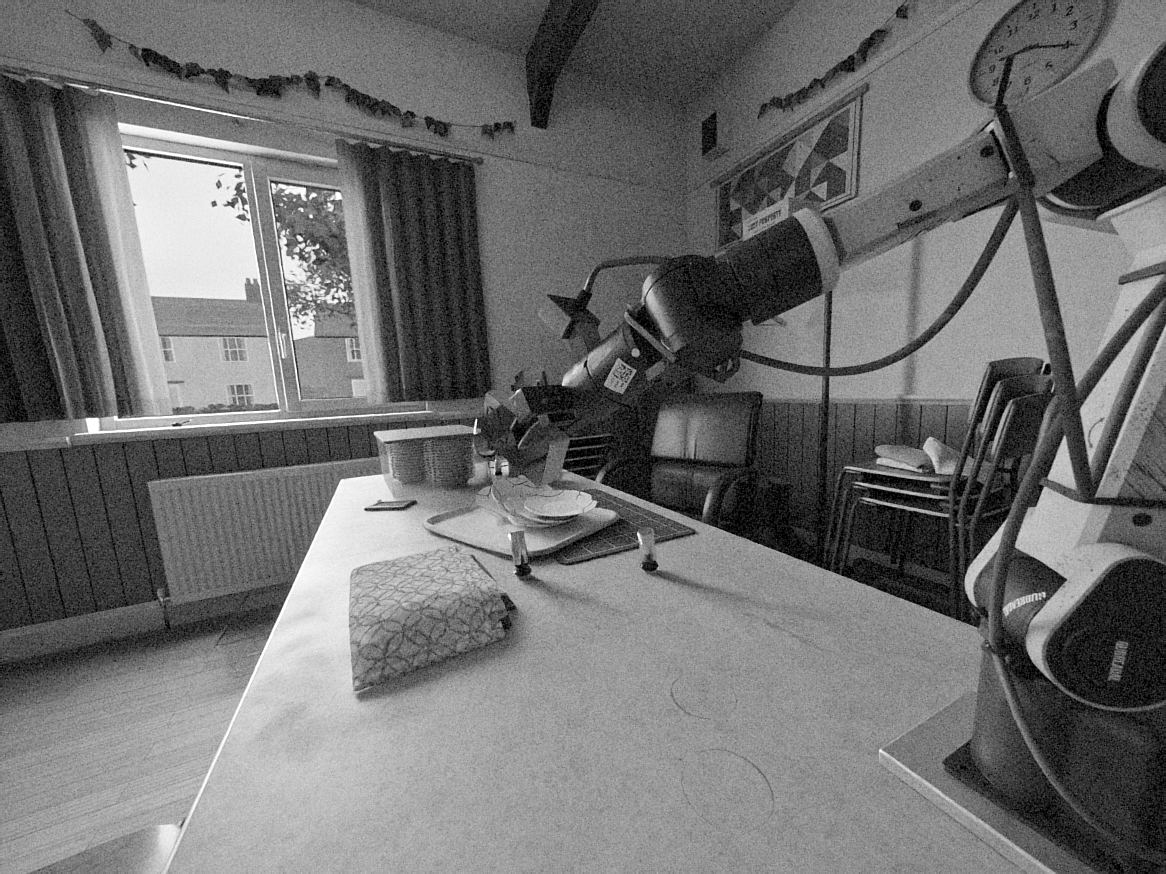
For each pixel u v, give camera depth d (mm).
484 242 2477
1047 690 255
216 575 1999
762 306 286
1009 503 1411
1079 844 246
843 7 2003
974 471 1236
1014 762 271
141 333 1806
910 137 1819
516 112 2481
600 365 351
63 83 1640
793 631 496
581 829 284
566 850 272
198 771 1198
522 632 521
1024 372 1298
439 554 666
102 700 1513
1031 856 244
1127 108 198
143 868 541
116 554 1899
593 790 312
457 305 2348
